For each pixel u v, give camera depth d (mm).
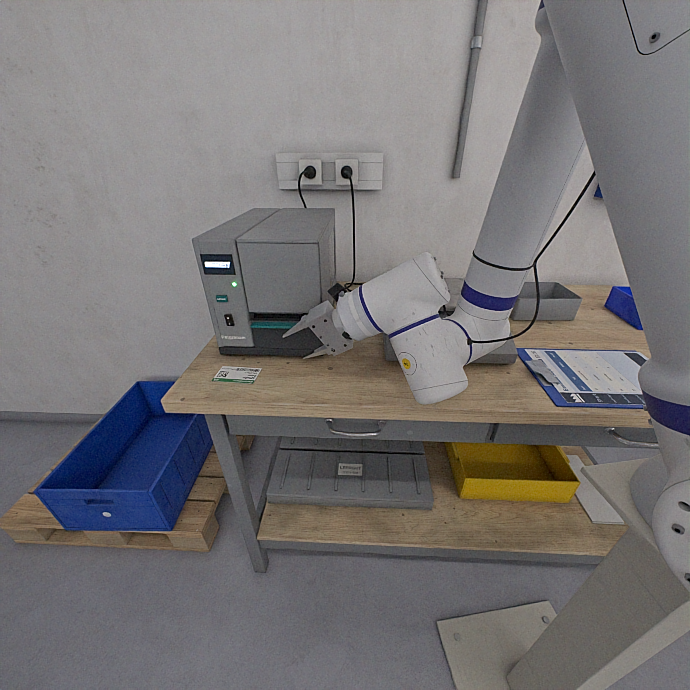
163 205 1212
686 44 203
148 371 1635
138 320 1480
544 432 753
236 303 740
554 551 1026
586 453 1378
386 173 1123
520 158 441
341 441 1336
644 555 505
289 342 789
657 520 278
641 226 251
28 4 937
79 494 1066
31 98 1056
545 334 922
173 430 1593
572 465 1297
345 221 1213
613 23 226
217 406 680
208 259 687
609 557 568
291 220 844
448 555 1084
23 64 1011
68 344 1569
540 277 1291
